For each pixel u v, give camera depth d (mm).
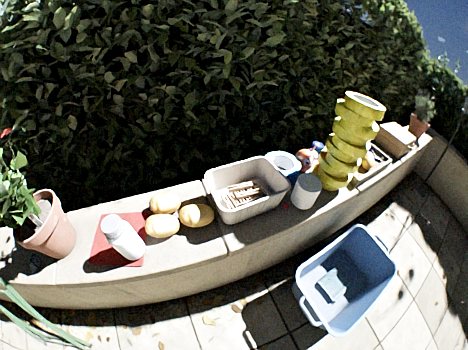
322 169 501
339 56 649
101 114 507
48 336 310
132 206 474
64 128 442
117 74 425
